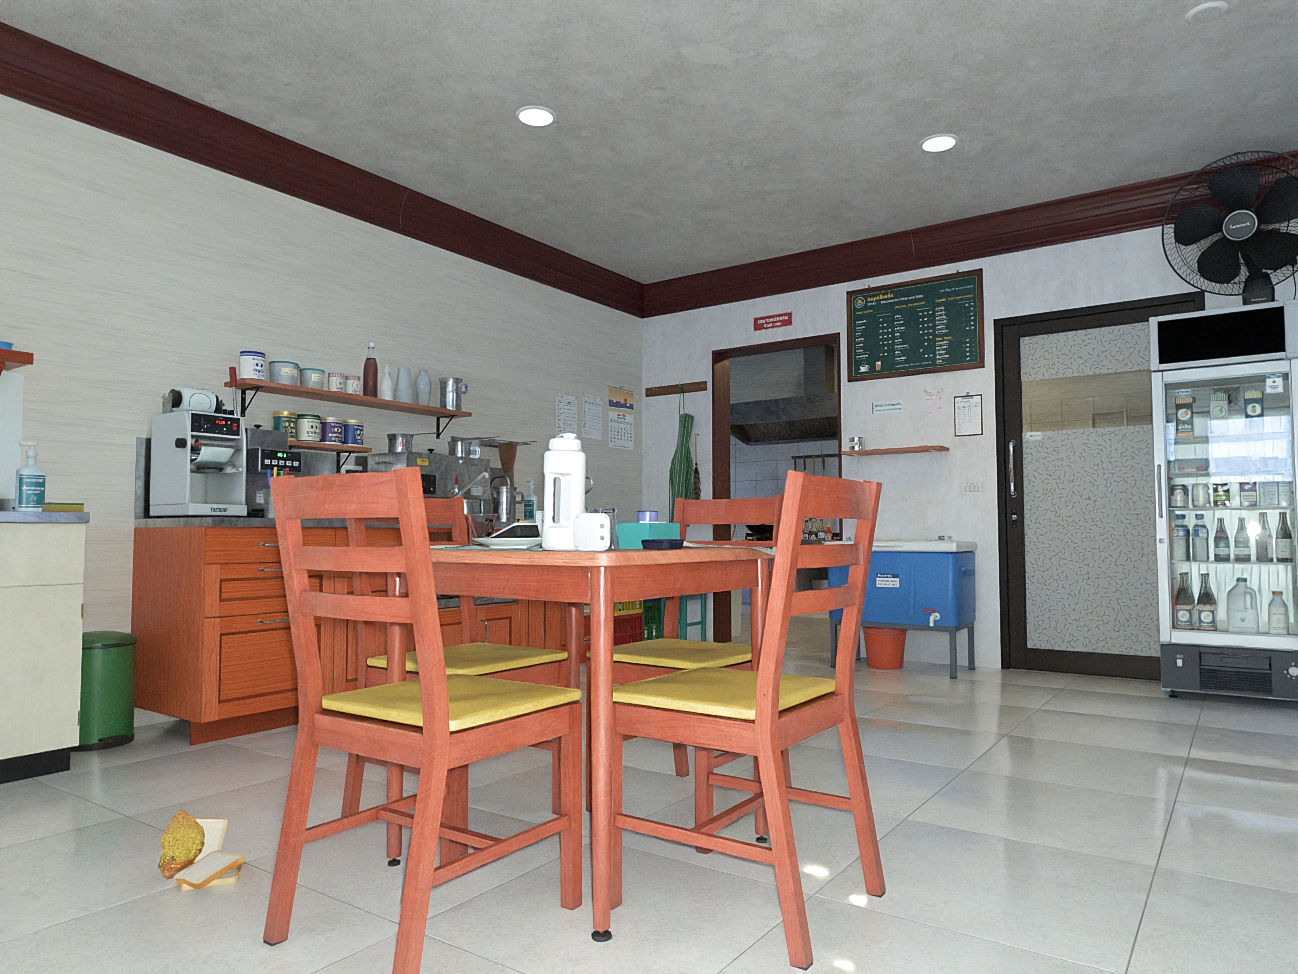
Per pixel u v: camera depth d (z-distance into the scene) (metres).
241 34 3.202
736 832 2.249
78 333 3.371
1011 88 3.605
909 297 5.340
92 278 3.418
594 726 1.669
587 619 5.256
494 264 5.229
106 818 2.372
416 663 2.208
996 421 5.016
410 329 4.713
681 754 2.750
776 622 1.595
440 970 1.541
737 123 3.907
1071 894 1.859
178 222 3.702
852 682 1.919
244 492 3.566
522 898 1.845
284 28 3.165
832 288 5.646
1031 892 1.870
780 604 1.592
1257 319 3.880
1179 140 4.086
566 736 1.807
